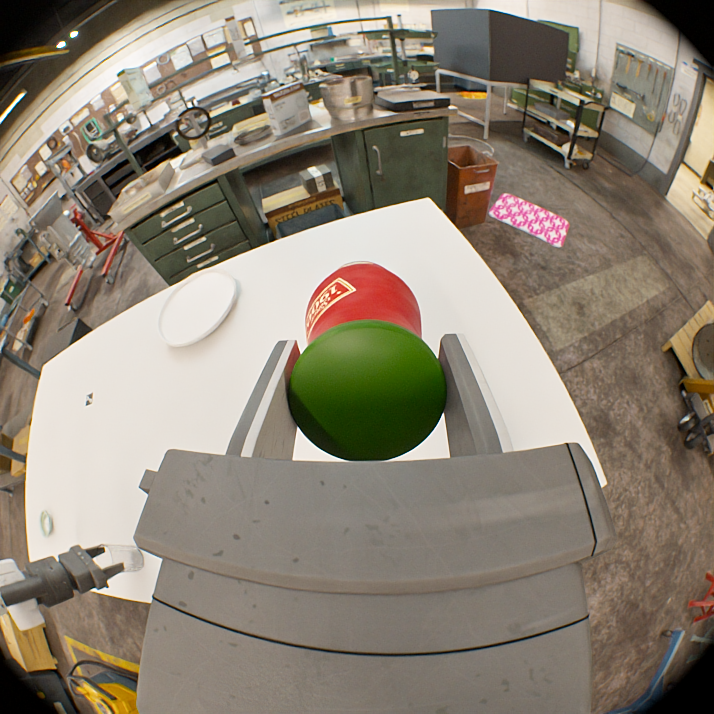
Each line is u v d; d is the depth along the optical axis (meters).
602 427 1.065
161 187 0.962
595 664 0.460
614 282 1.426
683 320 1.174
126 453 0.562
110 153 2.831
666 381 1.051
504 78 1.842
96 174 2.814
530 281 1.530
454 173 1.463
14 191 2.396
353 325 0.088
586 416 1.113
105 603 0.920
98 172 2.809
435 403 0.095
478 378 0.083
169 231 1.147
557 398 0.473
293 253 0.772
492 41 1.448
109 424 0.610
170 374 0.648
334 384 0.093
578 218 1.758
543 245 1.656
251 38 2.599
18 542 1.090
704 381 0.776
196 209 1.118
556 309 1.412
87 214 3.284
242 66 3.036
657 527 0.724
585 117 2.198
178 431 0.570
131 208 0.967
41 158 2.366
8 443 1.305
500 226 1.791
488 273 0.637
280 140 1.000
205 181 1.013
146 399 0.626
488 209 1.898
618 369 1.172
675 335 1.055
